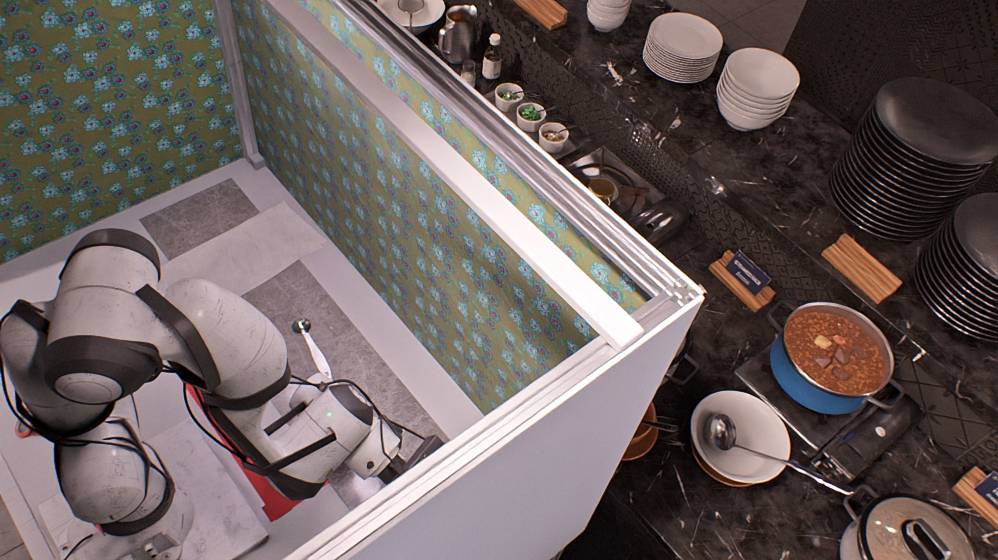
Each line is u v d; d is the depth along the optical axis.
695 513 1.711
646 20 2.397
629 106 2.153
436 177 1.324
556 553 1.501
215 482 1.511
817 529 1.714
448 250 1.420
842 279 1.854
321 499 1.525
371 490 1.541
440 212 1.373
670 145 2.094
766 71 2.101
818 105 3.787
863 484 1.788
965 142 1.773
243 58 1.782
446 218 1.366
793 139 2.133
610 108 2.249
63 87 1.595
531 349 1.349
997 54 2.999
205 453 1.544
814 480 1.783
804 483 1.776
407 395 1.671
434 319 1.626
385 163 1.455
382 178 1.497
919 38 3.204
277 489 1.184
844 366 1.769
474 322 1.479
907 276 1.878
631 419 1.128
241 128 1.937
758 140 2.118
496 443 0.801
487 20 2.528
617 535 1.902
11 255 1.779
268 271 1.824
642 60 2.278
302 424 1.196
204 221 1.898
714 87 2.235
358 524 0.745
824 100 3.679
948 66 3.163
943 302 1.742
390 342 1.748
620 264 0.983
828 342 1.794
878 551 1.645
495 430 0.816
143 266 0.973
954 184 1.751
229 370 0.992
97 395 0.898
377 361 1.713
